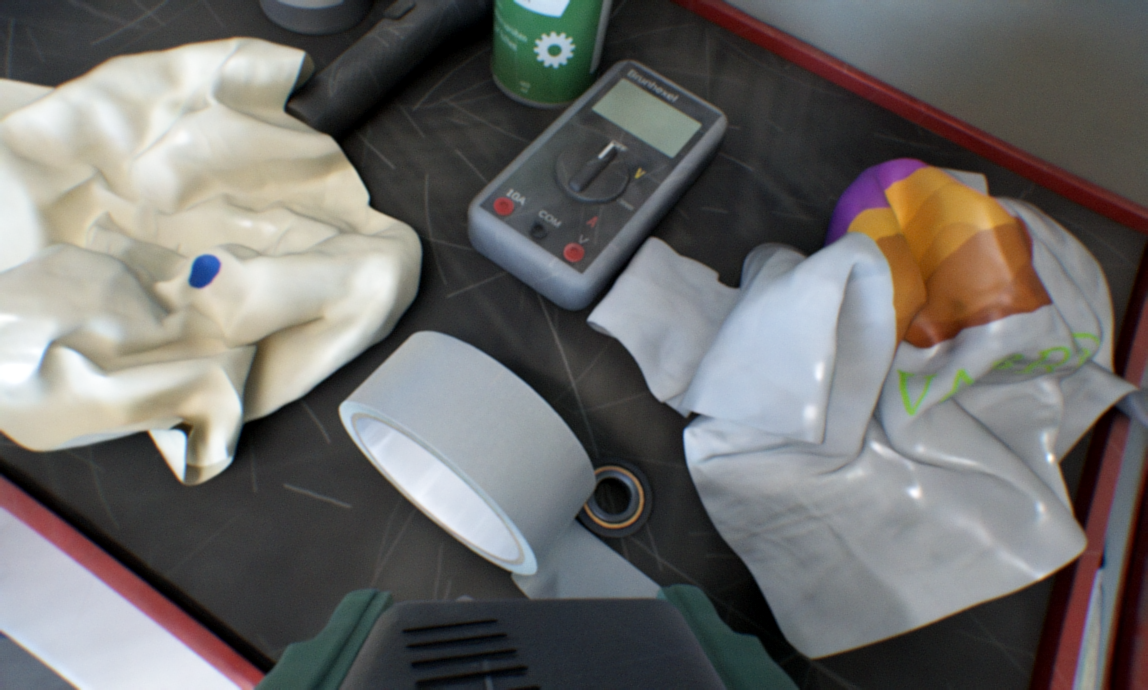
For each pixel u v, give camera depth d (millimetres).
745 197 421
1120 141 423
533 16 384
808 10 464
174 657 304
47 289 268
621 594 305
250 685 266
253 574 293
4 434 308
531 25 389
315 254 312
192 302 306
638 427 343
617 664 62
